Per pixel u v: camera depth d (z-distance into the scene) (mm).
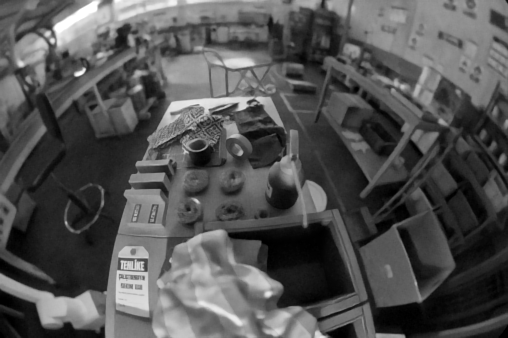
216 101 688
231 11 6697
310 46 4488
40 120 640
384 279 721
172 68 4009
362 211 1181
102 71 1324
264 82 3136
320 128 2086
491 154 668
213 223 237
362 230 1140
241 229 233
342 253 211
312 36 4234
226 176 390
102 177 1379
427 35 1404
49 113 489
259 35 7456
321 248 277
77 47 5551
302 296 230
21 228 619
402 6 1589
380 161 1362
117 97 1801
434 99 1409
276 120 598
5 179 315
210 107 650
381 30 2449
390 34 2256
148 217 304
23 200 732
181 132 505
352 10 3066
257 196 377
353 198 1357
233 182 378
